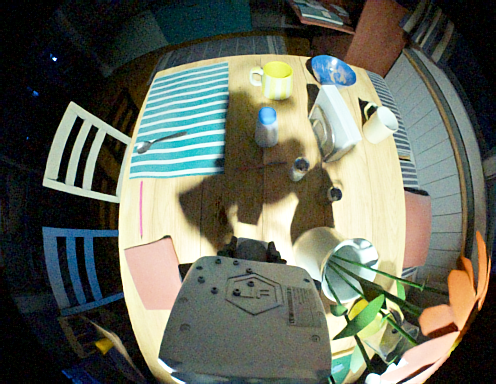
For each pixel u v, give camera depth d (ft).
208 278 0.320
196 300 0.248
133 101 4.918
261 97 1.455
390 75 2.238
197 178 1.345
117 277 3.632
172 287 1.165
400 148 2.049
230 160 1.349
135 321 1.106
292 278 0.353
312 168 1.278
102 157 4.550
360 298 1.009
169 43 5.577
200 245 1.243
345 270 0.391
